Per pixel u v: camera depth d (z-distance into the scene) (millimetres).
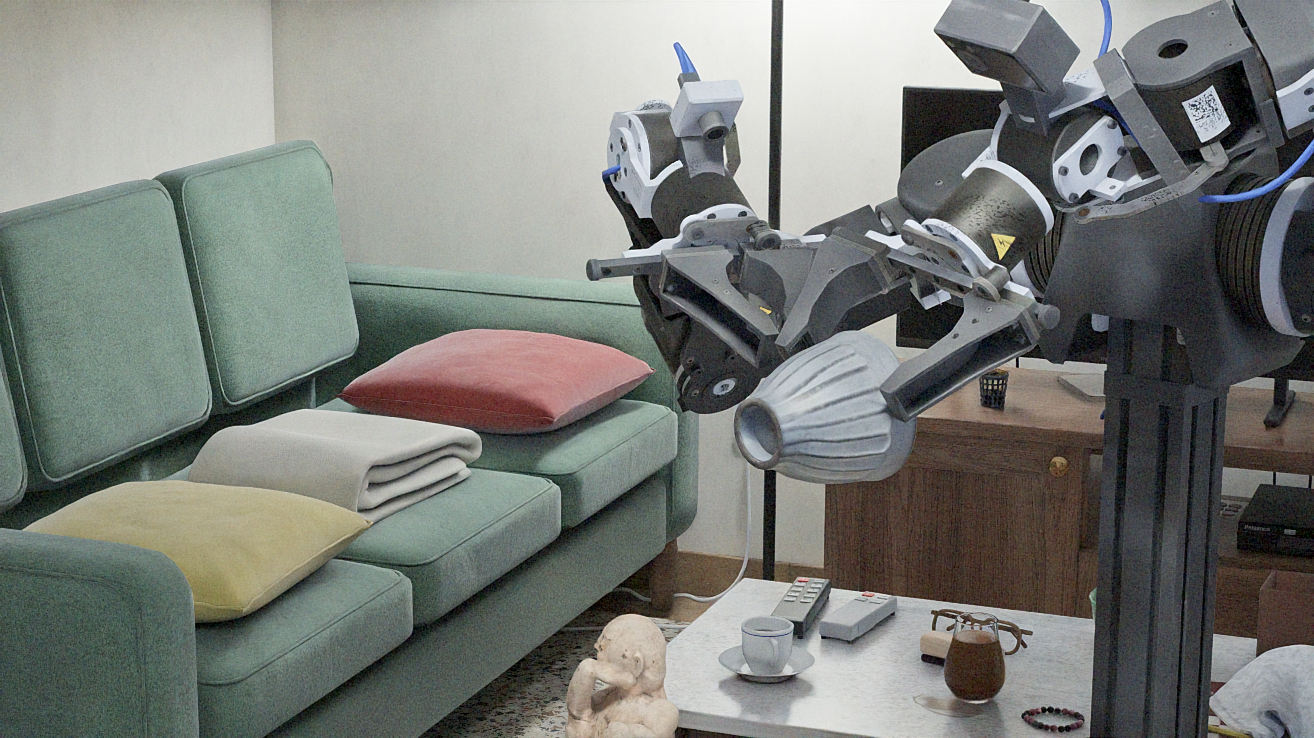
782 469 1401
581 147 4642
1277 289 1608
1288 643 2989
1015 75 1418
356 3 4746
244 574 3143
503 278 4608
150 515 3262
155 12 4438
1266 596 2989
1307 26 1423
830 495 4126
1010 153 1473
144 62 4419
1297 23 1428
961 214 1435
